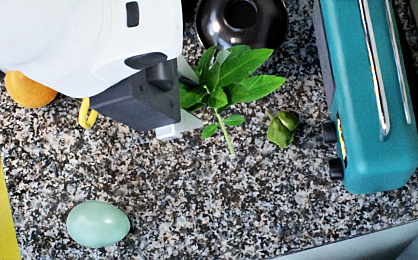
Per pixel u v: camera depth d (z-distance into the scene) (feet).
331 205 4.236
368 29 3.762
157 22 2.481
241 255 4.205
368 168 3.764
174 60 2.920
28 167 4.346
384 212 4.216
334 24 3.904
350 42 3.873
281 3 4.268
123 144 4.349
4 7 2.194
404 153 3.758
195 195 4.278
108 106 2.711
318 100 4.350
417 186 4.235
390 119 3.791
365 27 3.767
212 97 3.156
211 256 4.211
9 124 4.399
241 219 4.242
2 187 7.161
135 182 4.305
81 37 2.422
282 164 4.290
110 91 2.696
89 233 4.078
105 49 2.487
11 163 4.355
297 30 4.432
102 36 2.469
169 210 4.268
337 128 4.034
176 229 4.246
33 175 4.337
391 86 3.822
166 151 4.331
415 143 3.778
